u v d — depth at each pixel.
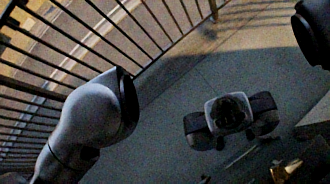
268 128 0.490
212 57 1.334
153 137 1.329
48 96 0.995
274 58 1.144
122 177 1.326
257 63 1.185
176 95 1.358
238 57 1.254
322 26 0.105
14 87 0.778
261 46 1.206
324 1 0.096
